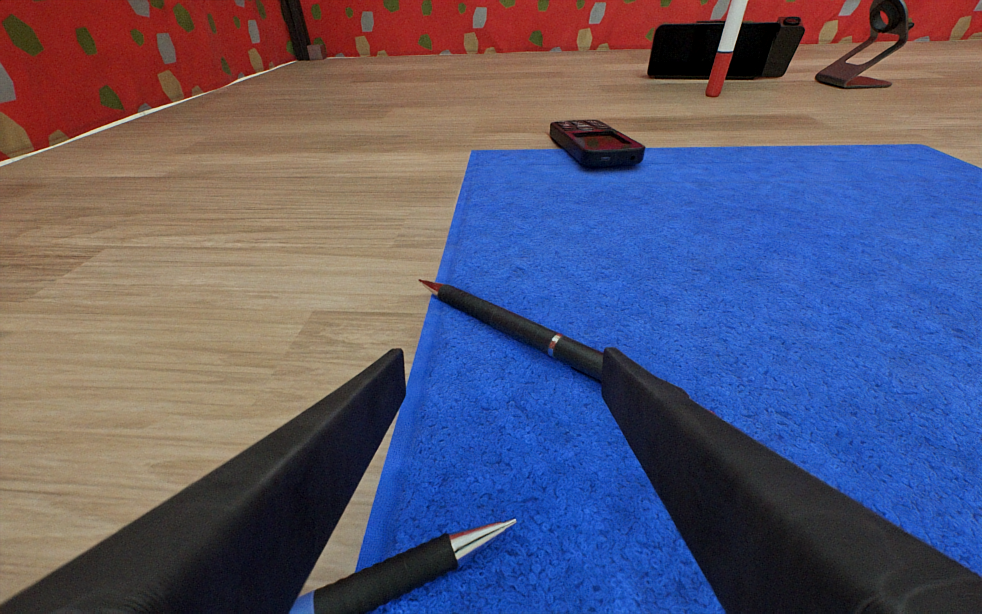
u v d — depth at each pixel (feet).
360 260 0.781
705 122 1.415
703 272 0.687
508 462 0.429
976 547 0.352
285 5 2.759
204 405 0.519
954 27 2.625
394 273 0.742
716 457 0.171
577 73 2.212
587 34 2.828
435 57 2.869
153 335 0.630
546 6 2.749
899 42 1.647
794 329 0.571
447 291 0.624
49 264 0.809
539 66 2.429
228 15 2.335
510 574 0.348
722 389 0.494
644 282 0.671
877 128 1.299
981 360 0.516
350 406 0.236
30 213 1.006
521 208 0.902
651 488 0.402
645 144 1.254
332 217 0.931
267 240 0.856
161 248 0.845
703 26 1.860
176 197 1.054
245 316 0.659
